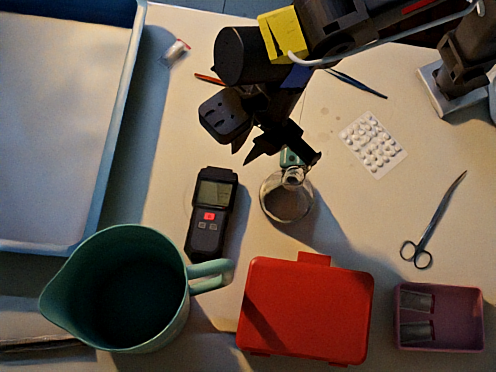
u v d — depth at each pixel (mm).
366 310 829
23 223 863
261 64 667
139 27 953
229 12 1961
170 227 901
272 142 773
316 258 853
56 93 944
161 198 915
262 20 677
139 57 995
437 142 1031
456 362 898
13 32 970
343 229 945
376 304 910
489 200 1007
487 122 1063
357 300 832
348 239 941
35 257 853
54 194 886
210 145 959
